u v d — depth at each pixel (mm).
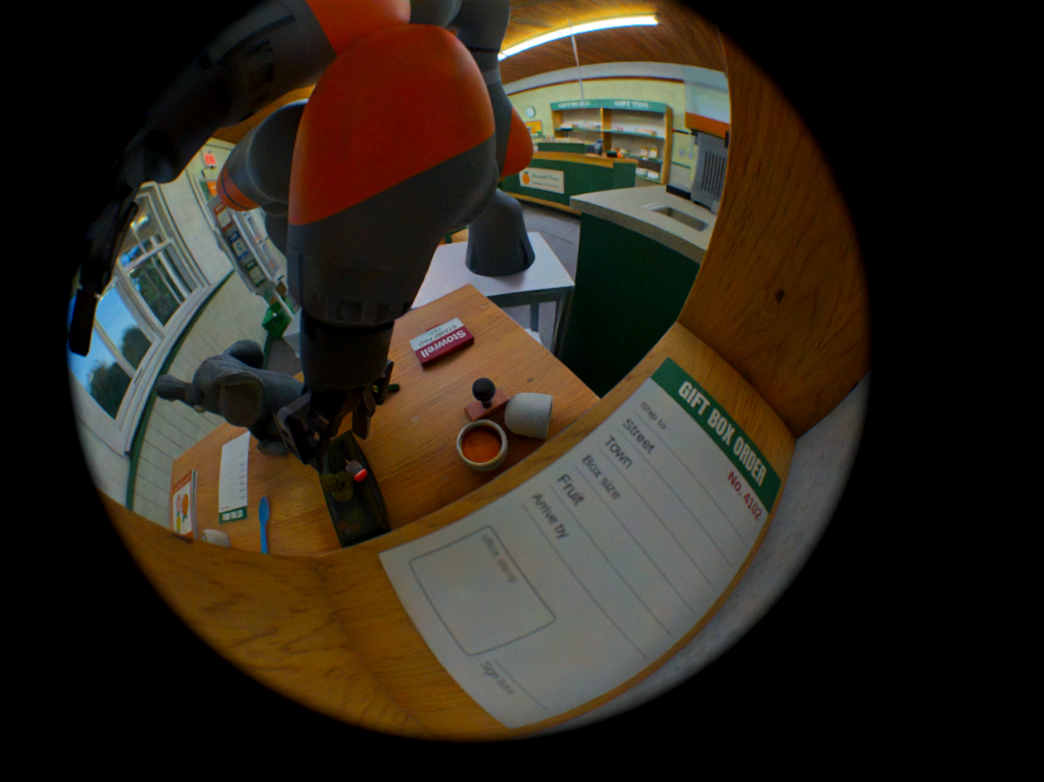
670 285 406
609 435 105
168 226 595
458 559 77
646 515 71
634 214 418
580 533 76
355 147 71
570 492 90
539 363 385
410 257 122
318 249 96
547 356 391
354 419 243
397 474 292
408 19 59
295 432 129
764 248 55
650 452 92
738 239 71
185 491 219
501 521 87
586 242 582
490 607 58
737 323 93
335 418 166
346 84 52
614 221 462
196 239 959
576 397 329
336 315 118
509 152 442
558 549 73
